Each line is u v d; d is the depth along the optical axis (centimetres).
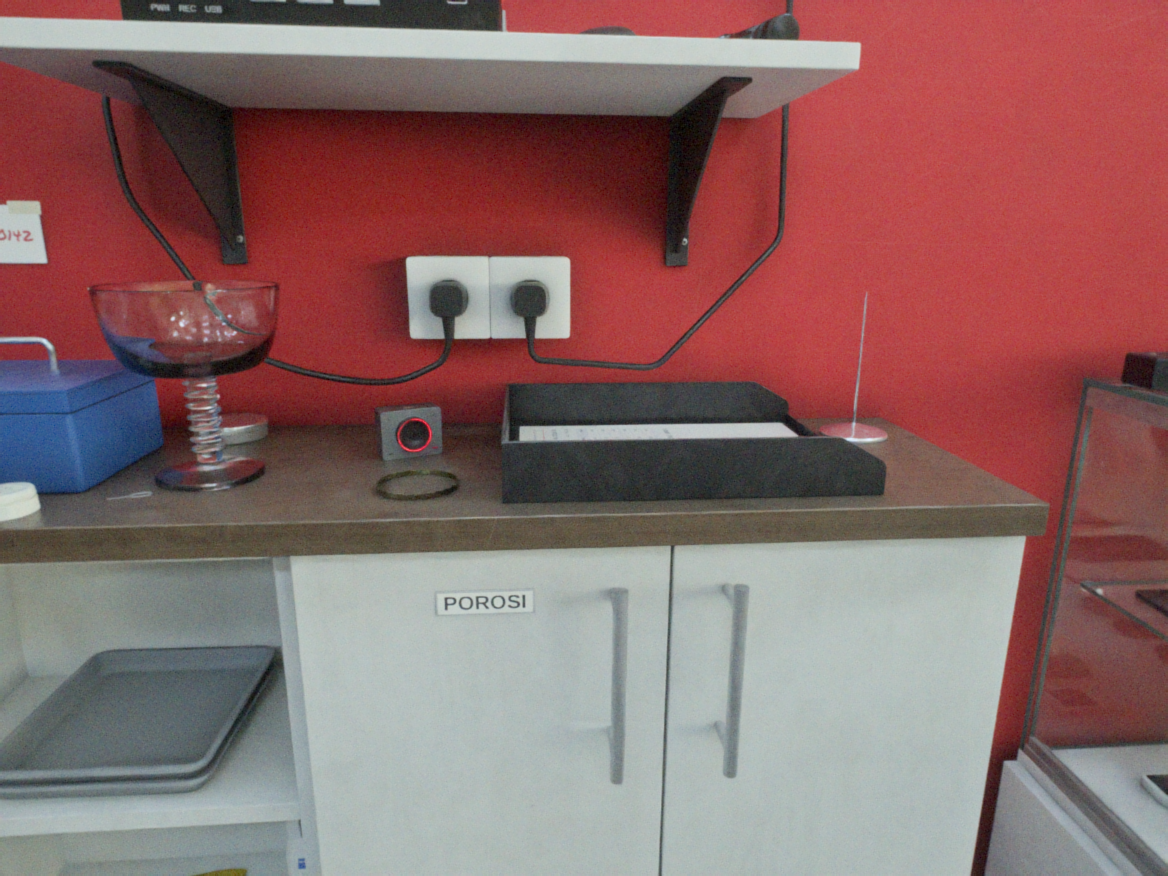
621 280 83.5
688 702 65.5
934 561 64.0
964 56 80.6
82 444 61.7
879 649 65.7
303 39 52.5
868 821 70.3
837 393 88.9
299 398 83.8
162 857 95.1
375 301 81.8
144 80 60.1
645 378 86.5
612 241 82.3
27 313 79.2
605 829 68.1
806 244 84.2
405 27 54.7
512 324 79.5
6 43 51.1
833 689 66.4
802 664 65.5
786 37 58.1
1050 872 92.0
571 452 59.7
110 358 81.0
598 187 80.8
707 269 84.0
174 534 55.8
